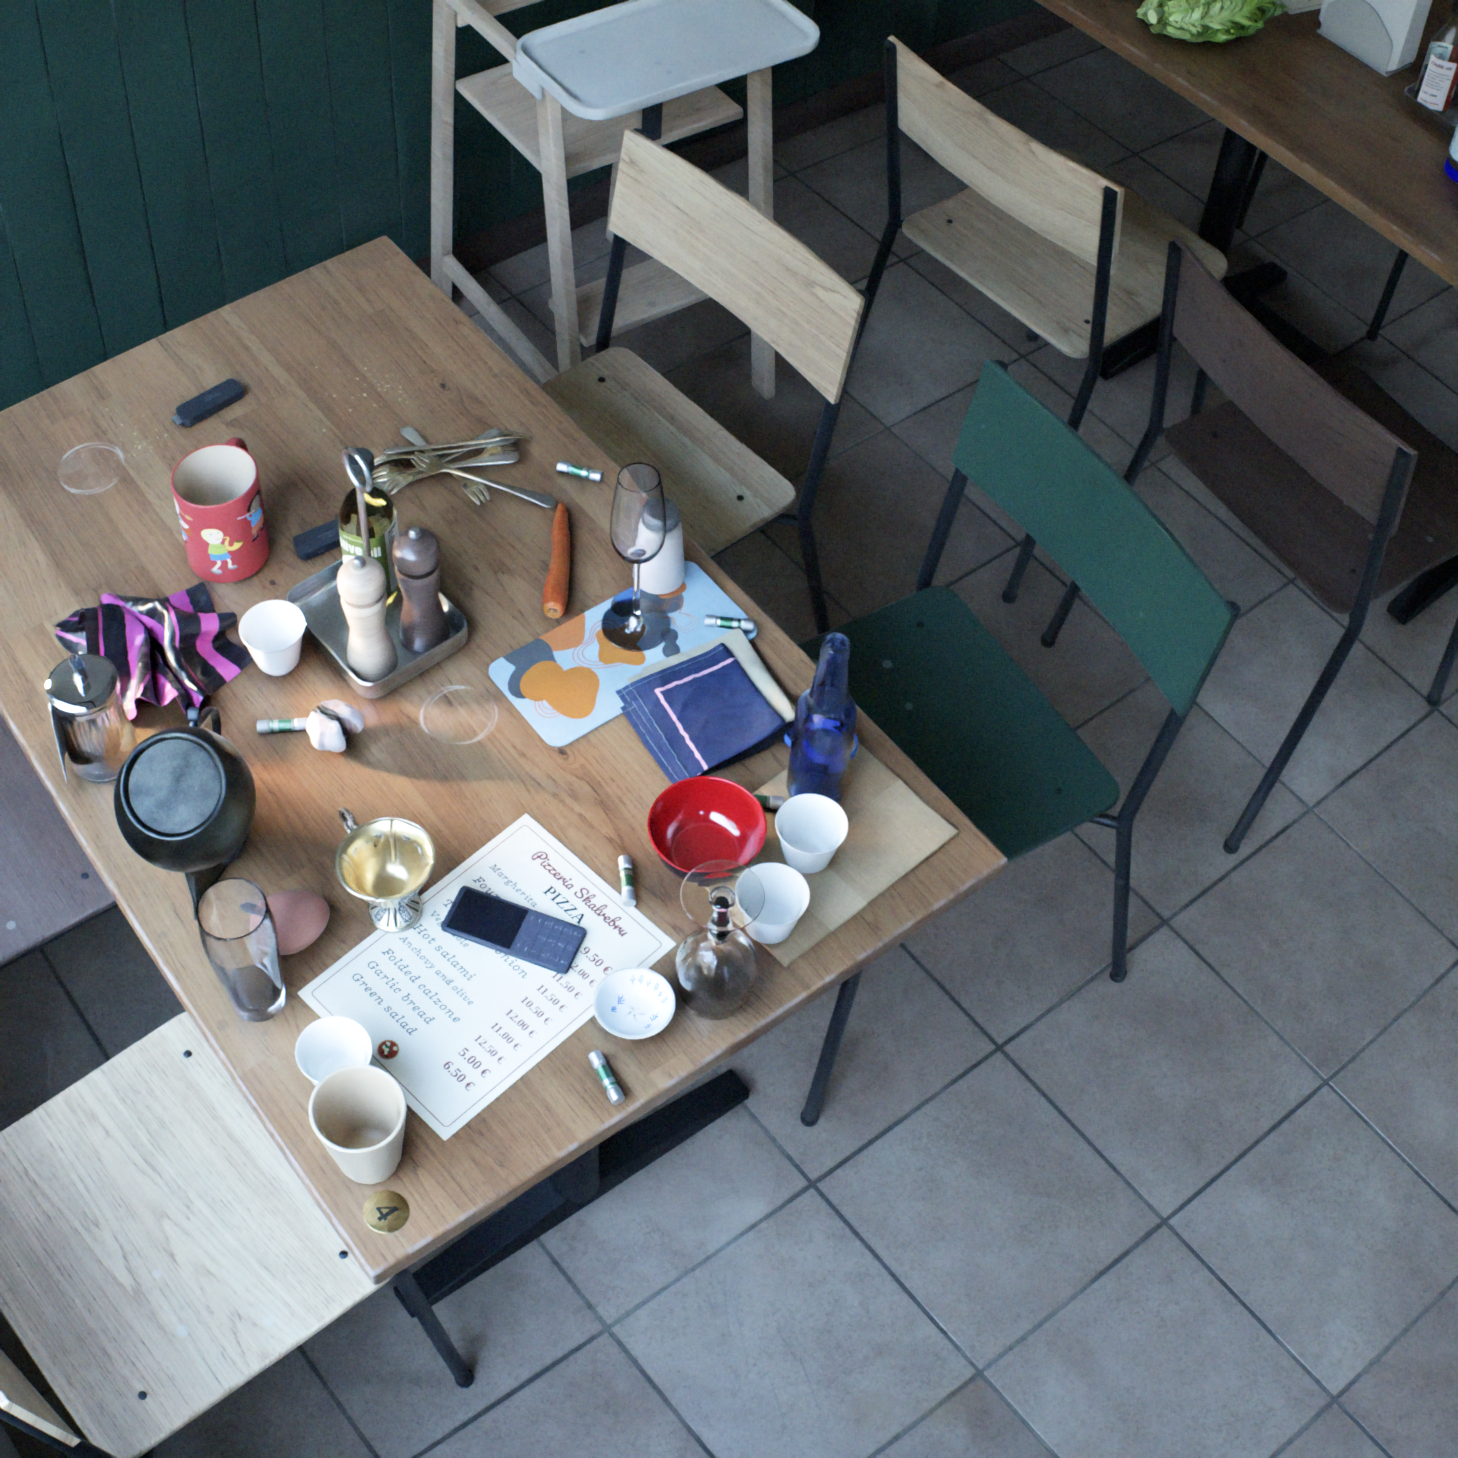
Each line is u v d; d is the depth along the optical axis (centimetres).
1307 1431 232.6
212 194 306.4
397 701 202.4
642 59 277.7
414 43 312.5
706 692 203.7
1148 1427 232.7
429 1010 180.2
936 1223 249.4
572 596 212.5
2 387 303.3
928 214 305.4
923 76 273.4
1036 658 309.3
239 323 237.7
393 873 184.8
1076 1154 256.4
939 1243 247.6
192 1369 185.8
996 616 314.3
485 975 182.9
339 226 329.9
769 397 342.6
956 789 236.0
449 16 294.9
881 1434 231.1
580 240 367.7
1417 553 265.5
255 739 198.4
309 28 296.1
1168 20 286.5
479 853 191.3
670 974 184.3
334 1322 236.0
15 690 200.5
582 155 295.2
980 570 320.3
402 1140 166.0
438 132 316.2
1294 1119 260.7
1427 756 301.5
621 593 212.8
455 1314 237.9
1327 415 236.7
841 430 338.8
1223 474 272.6
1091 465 224.2
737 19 286.0
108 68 275.8
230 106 296.4
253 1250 194.4
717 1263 244.5
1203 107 283.2
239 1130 202.8
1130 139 400.4
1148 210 310.3
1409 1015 271.8
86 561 212.2
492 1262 240.1
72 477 220.1
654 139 298.1
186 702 196.6
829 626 287.3
